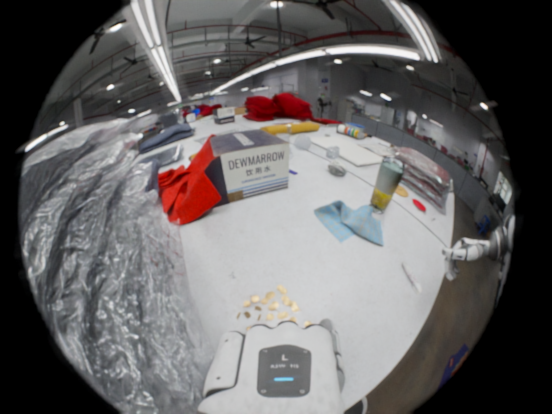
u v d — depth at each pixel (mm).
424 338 468
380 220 389
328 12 845
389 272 264
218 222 416
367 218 352
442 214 382
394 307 200
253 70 2563
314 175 602
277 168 464
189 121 2731
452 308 486
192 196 394
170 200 458
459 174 1823
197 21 1820
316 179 577
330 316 220
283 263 315
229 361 54
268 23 2705
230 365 51
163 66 1071
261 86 10912
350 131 1155
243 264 316
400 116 5573
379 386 331
